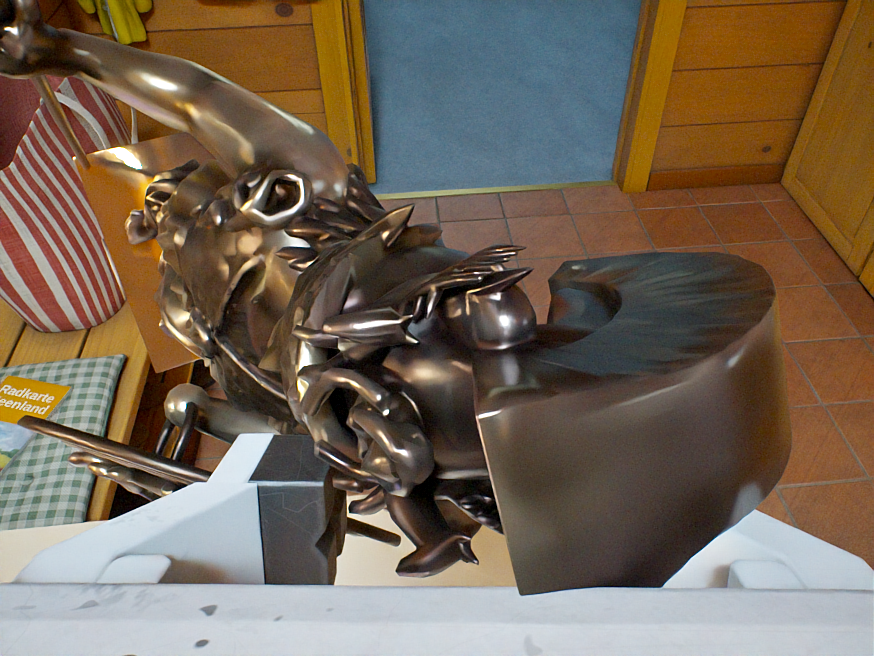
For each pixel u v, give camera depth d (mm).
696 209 2213
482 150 2474
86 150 1114
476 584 580
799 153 2174
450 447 75
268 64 1881
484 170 2380
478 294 72
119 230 321
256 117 137
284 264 123
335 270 88
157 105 149
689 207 2222
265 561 90
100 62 142
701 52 1984
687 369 55
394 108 2702
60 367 1071
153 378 1441
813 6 1926
